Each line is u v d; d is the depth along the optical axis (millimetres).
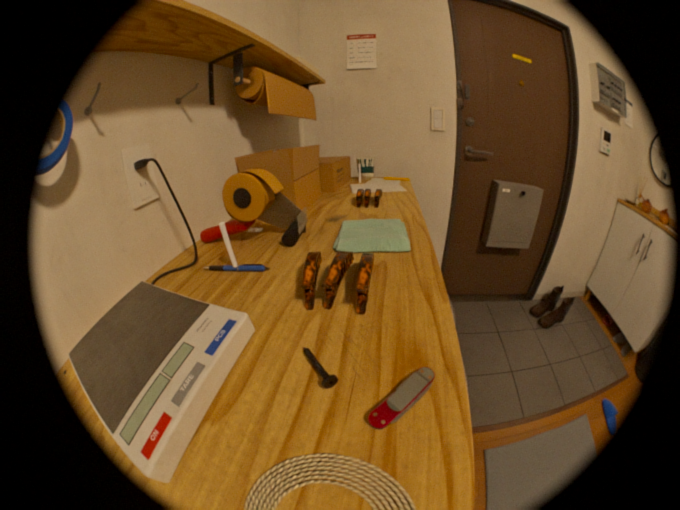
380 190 613
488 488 339
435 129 926
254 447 107
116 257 236
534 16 434
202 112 402
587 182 800
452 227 1145
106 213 209
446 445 106
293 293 284
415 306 252
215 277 318
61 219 115
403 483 84
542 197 995
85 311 156
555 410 530
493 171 1013
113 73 131
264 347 203
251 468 90
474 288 1388
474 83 811
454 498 64
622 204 692
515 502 222
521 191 944
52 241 98
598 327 830
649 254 435
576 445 295
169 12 110
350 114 972
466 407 132
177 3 103
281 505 66
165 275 319
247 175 344
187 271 333
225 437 109
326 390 162
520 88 744
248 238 450
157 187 318
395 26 697
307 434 124
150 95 240
